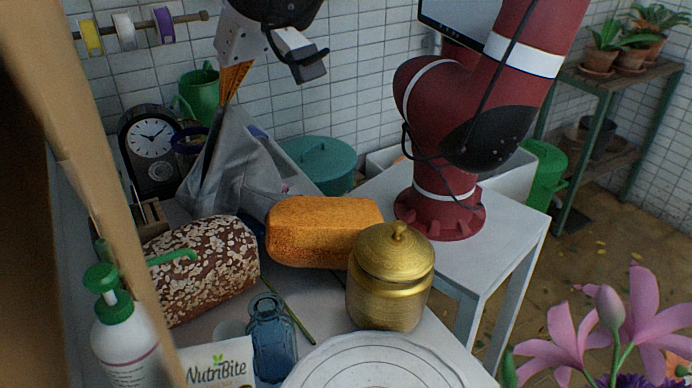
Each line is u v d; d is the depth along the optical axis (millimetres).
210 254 642
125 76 1103
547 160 1796
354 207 742
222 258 652
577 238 2107
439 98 693
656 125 2052
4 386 142
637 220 2212
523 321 1727
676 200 2120
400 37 1463
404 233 604
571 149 1960
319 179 1242
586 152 1836
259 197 720
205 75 1119
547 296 1826
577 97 2183
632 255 2014
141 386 507
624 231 2146
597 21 1950
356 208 740
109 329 470
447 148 686
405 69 778
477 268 900
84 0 977
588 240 2096
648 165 2189
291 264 703
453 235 964
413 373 567
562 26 561
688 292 1836
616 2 1949
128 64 1092
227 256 656
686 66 1908
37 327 198
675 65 1878
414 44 1507
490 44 613
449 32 800
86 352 630
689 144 1995
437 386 553
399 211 1029
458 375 562
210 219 695
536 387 1507
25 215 245
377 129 1624
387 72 1512
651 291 487
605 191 2408
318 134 1501
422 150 909
